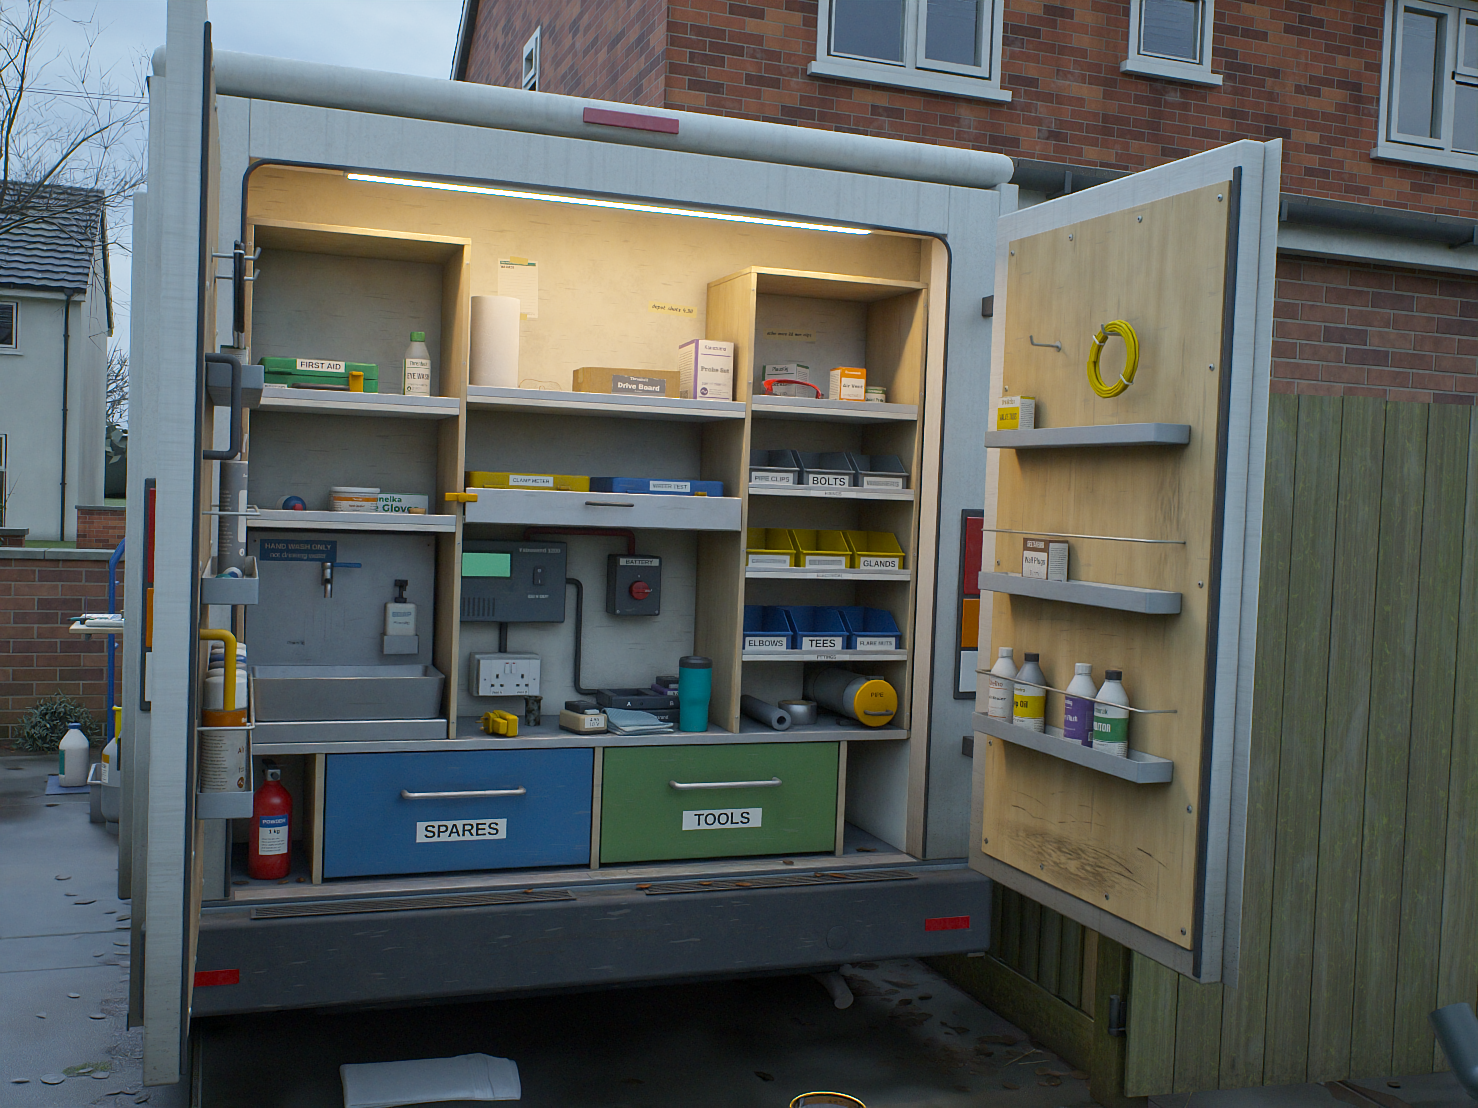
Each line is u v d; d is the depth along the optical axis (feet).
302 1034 12.231
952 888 11.505
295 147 9.763
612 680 12.138
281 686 10.204
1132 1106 11.332
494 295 11.641
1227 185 8.642
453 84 10.124
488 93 10.199
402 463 11.457
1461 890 11.800
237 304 7.402
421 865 10.586
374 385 10.520
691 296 12.211
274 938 9.732
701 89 26.584
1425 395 18.950
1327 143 31.519
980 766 11.214
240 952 9.661
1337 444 11.297
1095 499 9.825
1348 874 11.510
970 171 11.543
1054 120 29.159
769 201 10.950
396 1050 11.965
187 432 6.633
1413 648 11.569
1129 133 29.779
